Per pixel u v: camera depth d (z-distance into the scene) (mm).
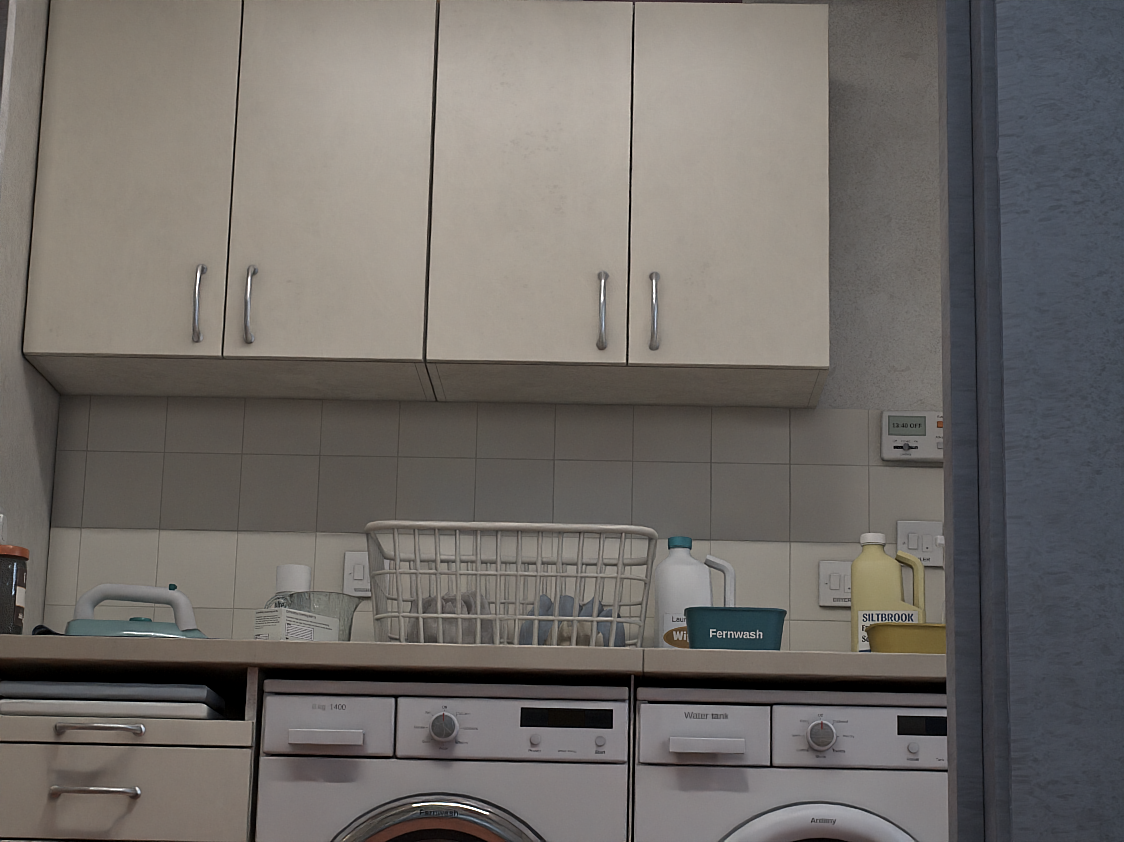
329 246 4283
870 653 3791
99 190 4317
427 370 4317
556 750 3794
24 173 4256
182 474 4512
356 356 4234
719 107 4328
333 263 4275
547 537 4468
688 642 4277
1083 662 988
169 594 4248
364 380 4383
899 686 3895
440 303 4253
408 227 4288
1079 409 1013
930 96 4663
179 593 4252
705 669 3791
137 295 4269
